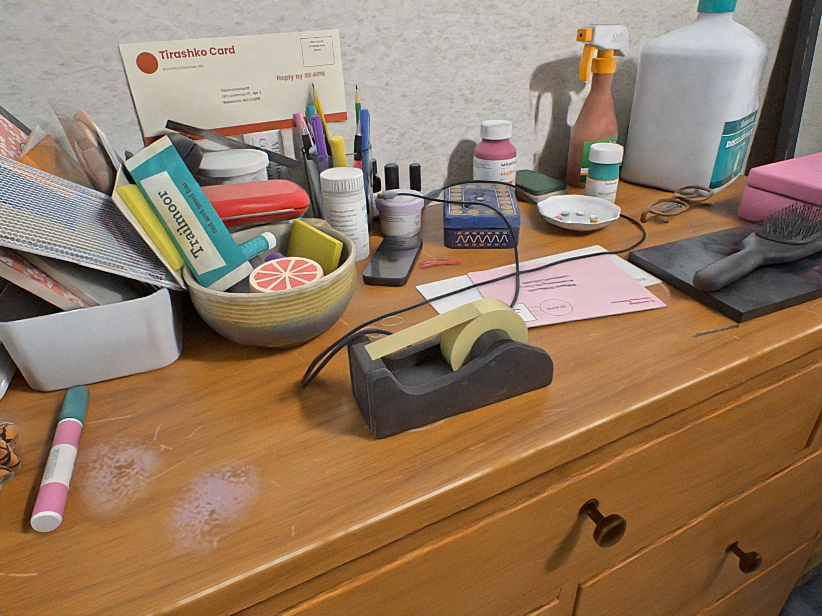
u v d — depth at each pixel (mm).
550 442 382
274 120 664
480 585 452
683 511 577
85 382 449
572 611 577
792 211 626
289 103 664
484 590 459
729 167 784
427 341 430
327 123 698
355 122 714
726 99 720
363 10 657
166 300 450
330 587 369
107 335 434
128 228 478
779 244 576
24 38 529
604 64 764
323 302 451
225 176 555
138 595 293
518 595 491
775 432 595
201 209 475
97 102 578
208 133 607
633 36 854
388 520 336
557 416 403
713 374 443
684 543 620
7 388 452
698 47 718
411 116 746
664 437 485
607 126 802
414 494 345
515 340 403
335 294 459
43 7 525
